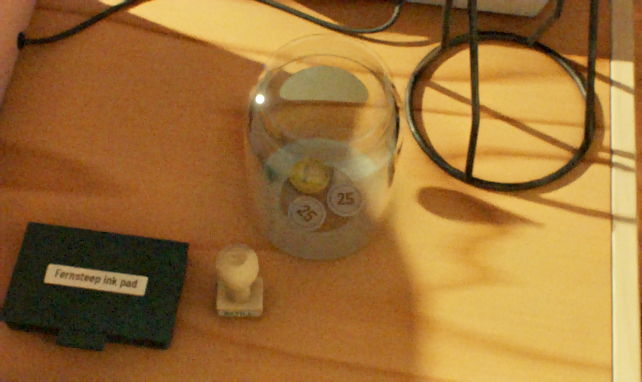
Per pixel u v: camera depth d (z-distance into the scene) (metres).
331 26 0.750
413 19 0.761
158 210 0.677
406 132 0.712
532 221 0.682
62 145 0.698
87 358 0.626
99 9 0.756
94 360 0.626
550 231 0.679
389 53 0.745
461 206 0.686
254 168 0.602
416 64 0.741
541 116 0.723
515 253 0.670
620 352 0.639
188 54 0.739
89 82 0.724
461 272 0.662
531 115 0.723
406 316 0.646
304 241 0.669
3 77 0.707
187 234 0.669
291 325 0.641
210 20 0.754
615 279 0.664
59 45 0.739
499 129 0.716
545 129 0.717
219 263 0.594
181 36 0.746
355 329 0.641
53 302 0.624
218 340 0.634
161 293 0.629
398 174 0.696
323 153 0.698
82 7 0.756
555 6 0.682
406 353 0.634
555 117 0.722
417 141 0.705
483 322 0.646
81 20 0.750
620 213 0.687
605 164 0.705
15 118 0.708
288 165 0.697
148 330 0.618
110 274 0.634
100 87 0.722
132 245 0.644
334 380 0.624
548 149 0.709
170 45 0.742
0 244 0.661
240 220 0.675
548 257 0.669
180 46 0.742
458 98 0.728
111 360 0.626
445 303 0.651
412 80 0.727
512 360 0.634
